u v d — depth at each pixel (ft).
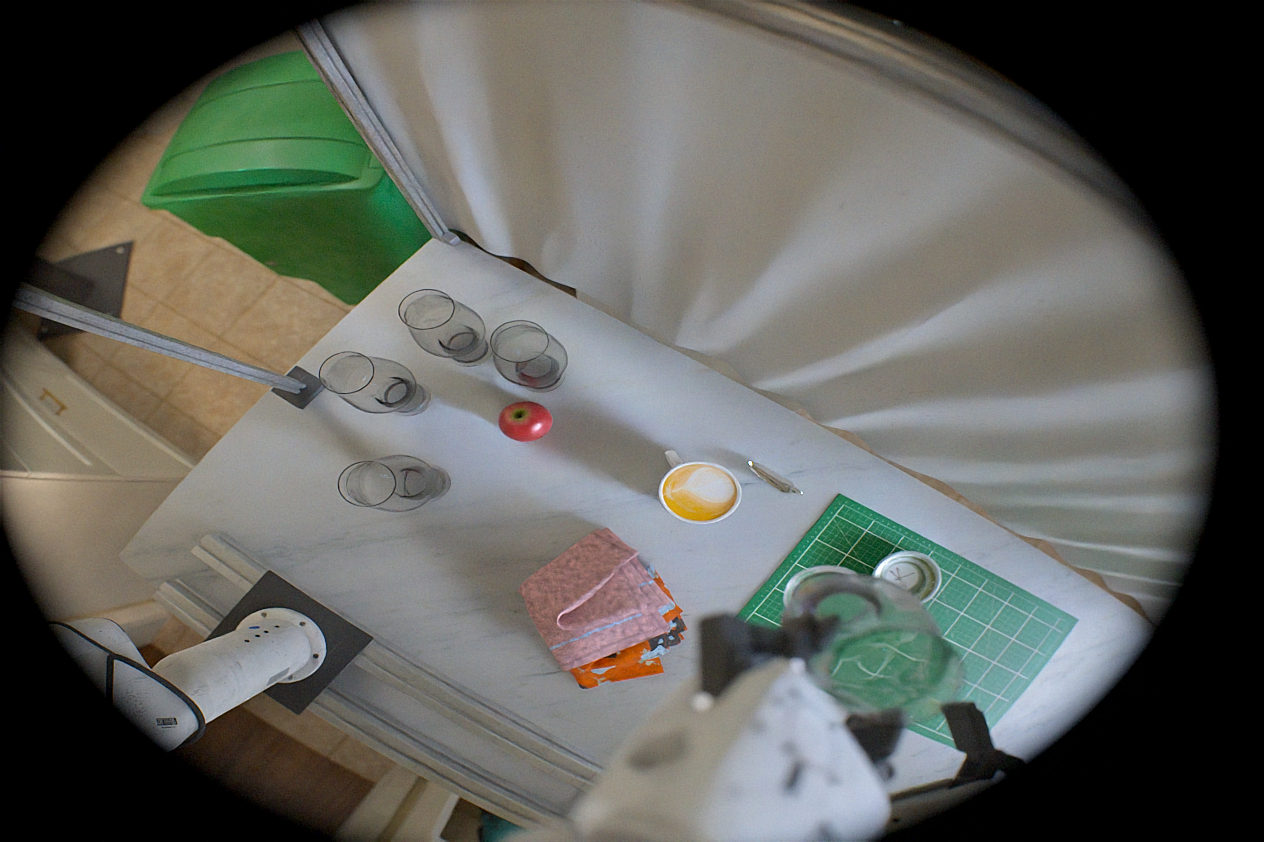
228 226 3.360
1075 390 1.090
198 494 2.308
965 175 0.765
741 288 1.564
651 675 2.157
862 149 0.825
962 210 0.853
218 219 3.246
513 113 1.285
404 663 2.067
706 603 2.208
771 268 1.365
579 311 2.442
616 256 1.854
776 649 0.678
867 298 1.293
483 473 2.315
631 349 2.408
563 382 2.384
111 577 4.089
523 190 1.719
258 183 2.869
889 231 1.005
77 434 3.680
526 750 1.991
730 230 1.321
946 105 0.570
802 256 1.244
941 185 0.813
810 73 0.739
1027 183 0.715
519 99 1.202
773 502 2.280
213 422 5.192
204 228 3.370
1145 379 0.905
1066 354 1.021
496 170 1.673
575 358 2.403
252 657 1.674
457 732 2.117
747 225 1.257
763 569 2.231
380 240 3.648
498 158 1.582
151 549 2.263
